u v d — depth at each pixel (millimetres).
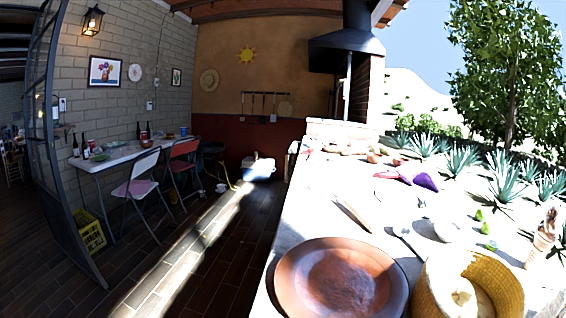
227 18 2450
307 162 860
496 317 74
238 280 1102
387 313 153
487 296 116
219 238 1527
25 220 624
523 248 164
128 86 1649
